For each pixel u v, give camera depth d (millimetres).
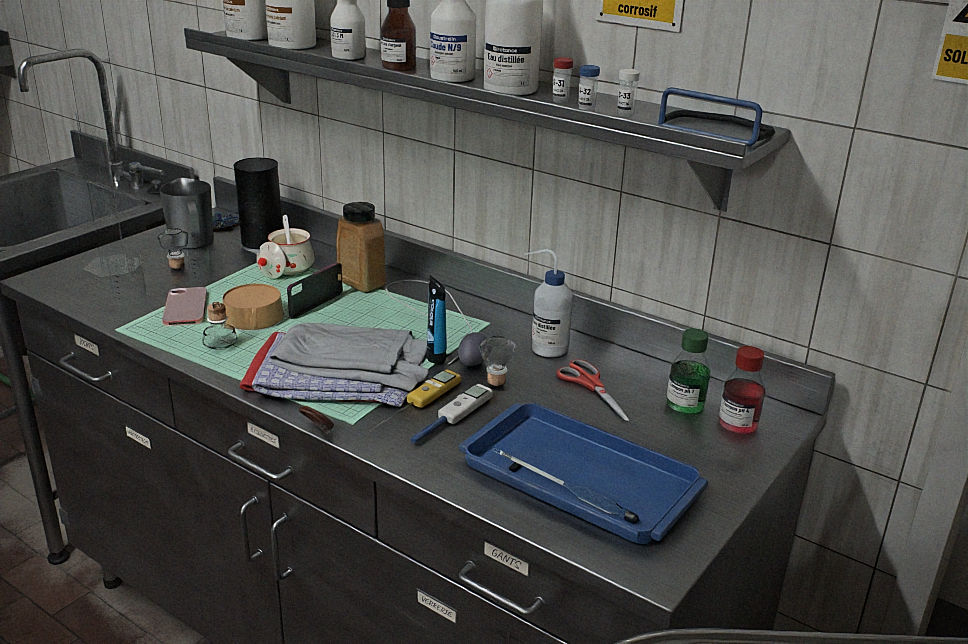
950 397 1590
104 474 2183
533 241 1999
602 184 1849
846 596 1855
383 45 1875
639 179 1797
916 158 1493
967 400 1575
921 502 1688
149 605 2485
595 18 1727
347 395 1680
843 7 1477
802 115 1574
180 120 2560
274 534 1768
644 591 1301
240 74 2353
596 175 1850
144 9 2483
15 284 2091
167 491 2031
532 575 1437
